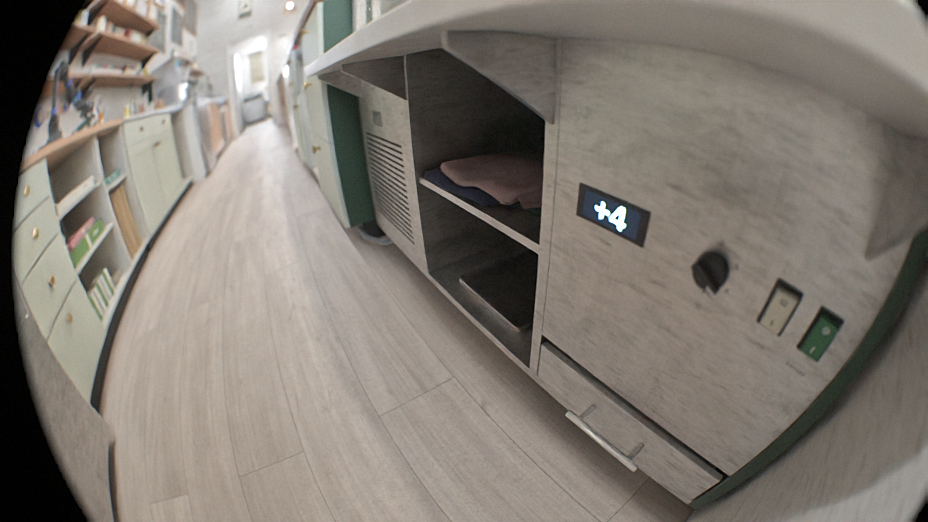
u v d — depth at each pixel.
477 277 0.811
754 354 0.230
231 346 0.697
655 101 0.236
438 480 0.486
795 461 0.184
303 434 0.528
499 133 0.777
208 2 2.607
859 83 0.053
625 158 0.286
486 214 0.534
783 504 0.143
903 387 0.063
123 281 0.728
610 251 0.344
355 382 0.660
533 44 0.272
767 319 0.207
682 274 0.278
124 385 0.436
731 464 0.268
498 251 0.915
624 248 0.327
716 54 0.173
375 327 0.810
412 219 0.790
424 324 0.825
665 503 0.415
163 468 0.312
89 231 0.470
